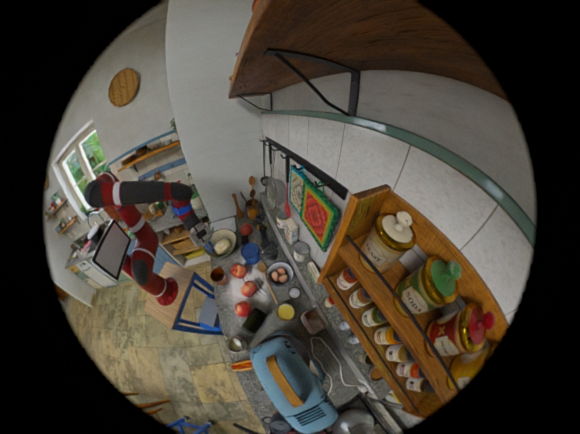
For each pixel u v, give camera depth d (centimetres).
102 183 18.8
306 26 5.3
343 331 39.6
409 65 6.9
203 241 56.5
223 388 54.6
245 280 72.0
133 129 69.3
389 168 19.0
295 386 17.1
